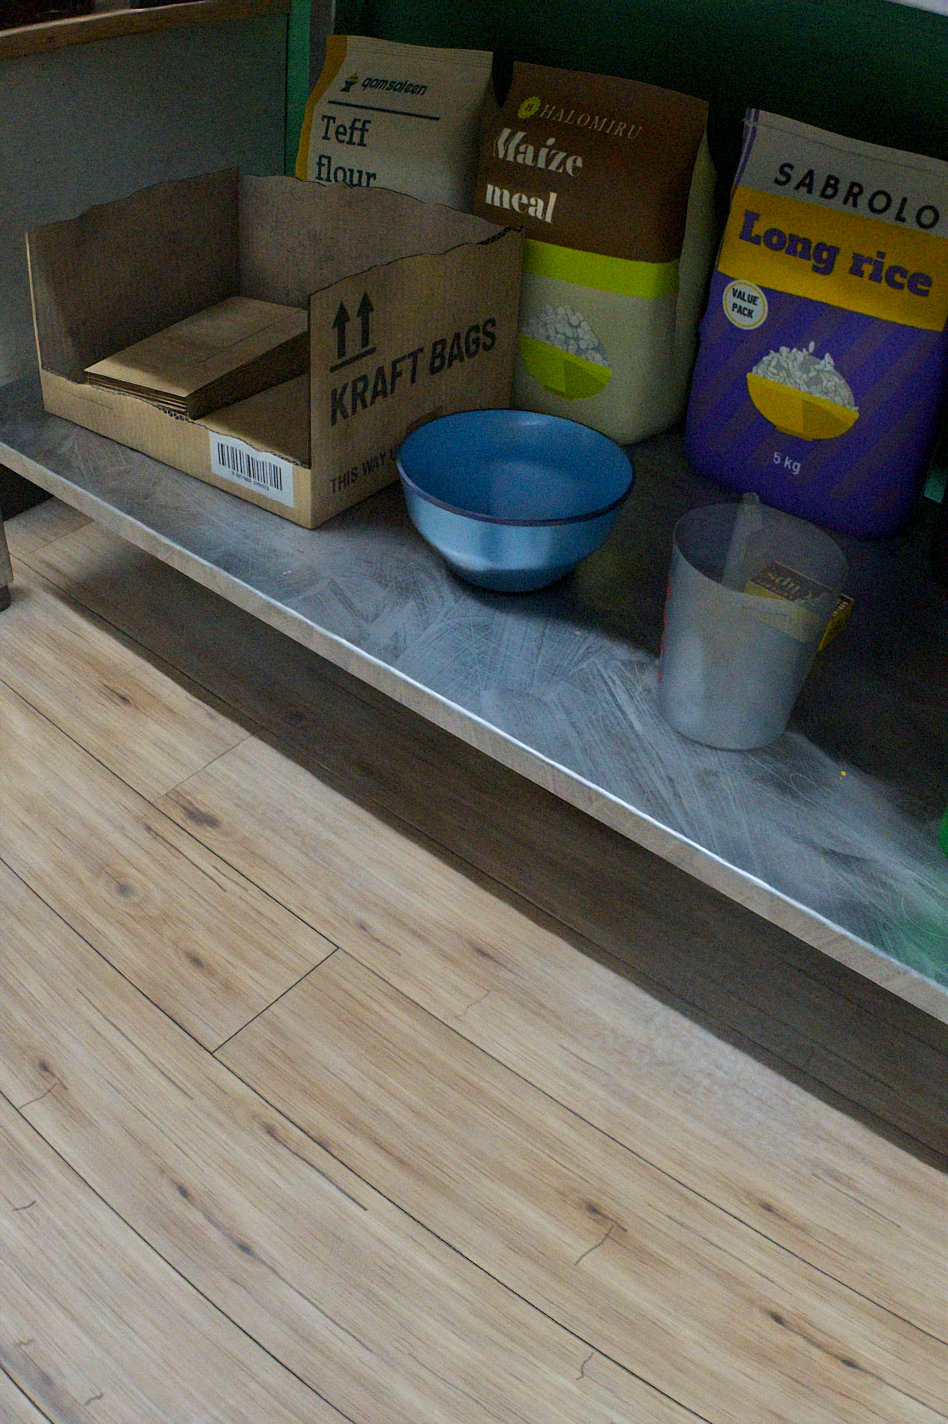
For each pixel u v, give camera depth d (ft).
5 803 3.135
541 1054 2.654
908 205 2.529
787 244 2.656
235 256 3.680
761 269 2.732
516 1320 2.135
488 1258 2.242
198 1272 2.156
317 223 3.405
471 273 2.910
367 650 2.505
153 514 2.885
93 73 3.438
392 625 2.579
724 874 2.109
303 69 4.072
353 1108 2.505
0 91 3.189
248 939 2.854
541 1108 2.540
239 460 2.873
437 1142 2.454
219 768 3.311
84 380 3.398
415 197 3.339
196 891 2.958
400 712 3.554
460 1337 2.098
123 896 2.922
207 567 2.730
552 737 2.330
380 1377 2.016
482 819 3.232
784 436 2.964
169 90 3.739
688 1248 2.277
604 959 2.884
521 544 2.480
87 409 3.179
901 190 2.534
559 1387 2.021
